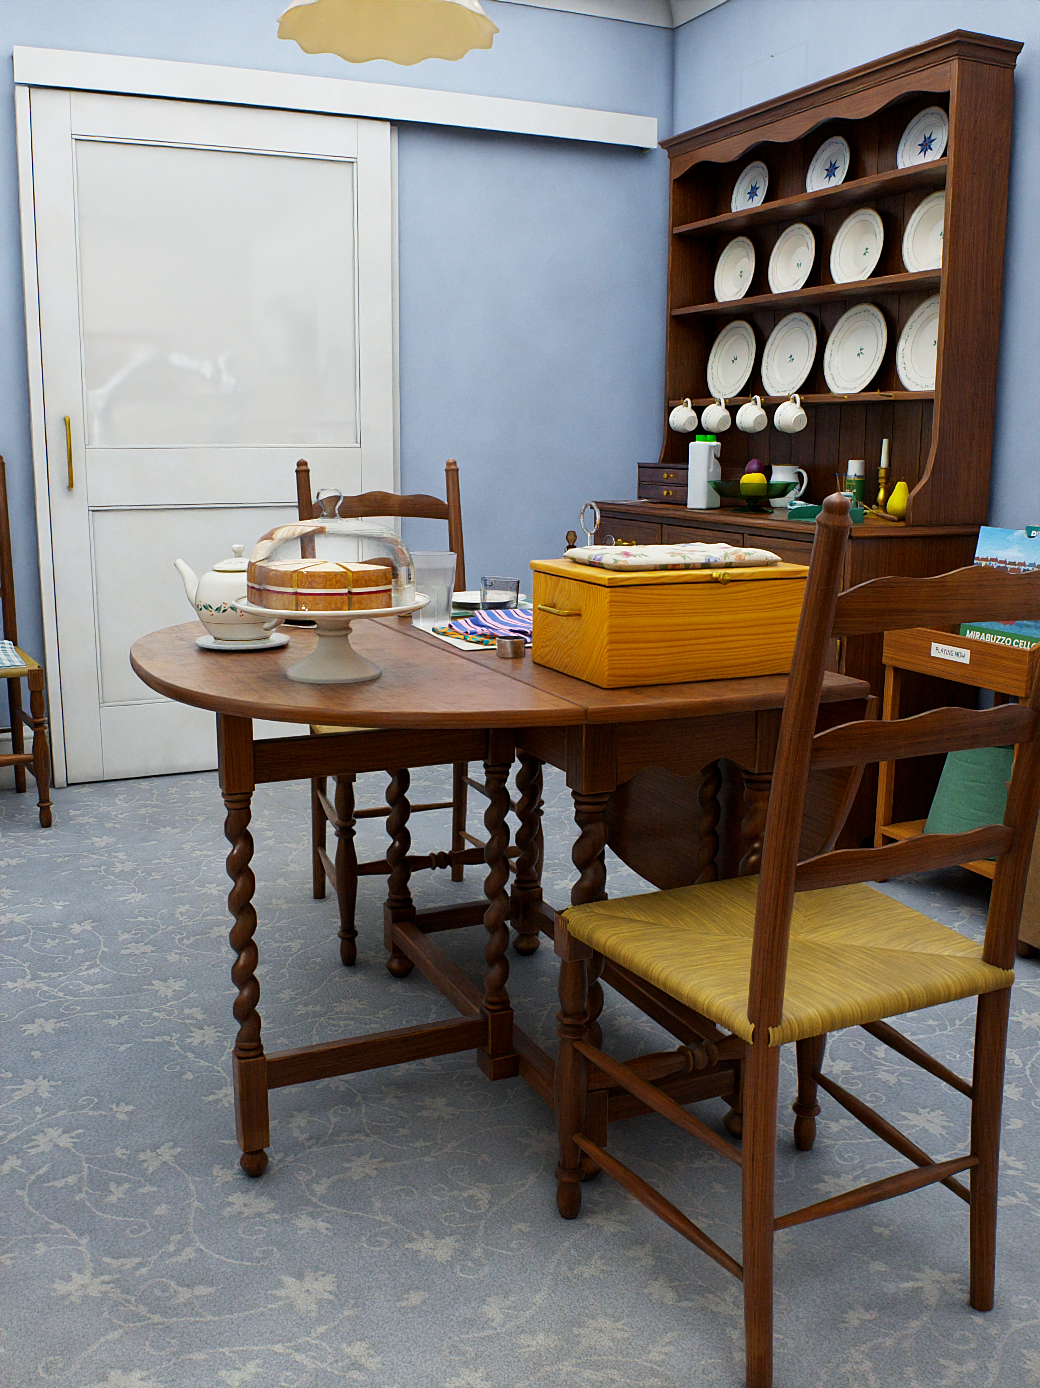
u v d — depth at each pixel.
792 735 1.268
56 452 3.767
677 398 4.267
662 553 1.762
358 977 2.576
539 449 4.487
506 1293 1.614
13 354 3.725
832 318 3.713
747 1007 1.397
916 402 3.418
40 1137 1.963
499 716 1.557
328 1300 1.596
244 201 3.872
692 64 4.320
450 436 4.341
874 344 3.534
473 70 4.137
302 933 2.802
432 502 2.979
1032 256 3.071
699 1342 1.523
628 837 2.427
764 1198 1.395
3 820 3.601
